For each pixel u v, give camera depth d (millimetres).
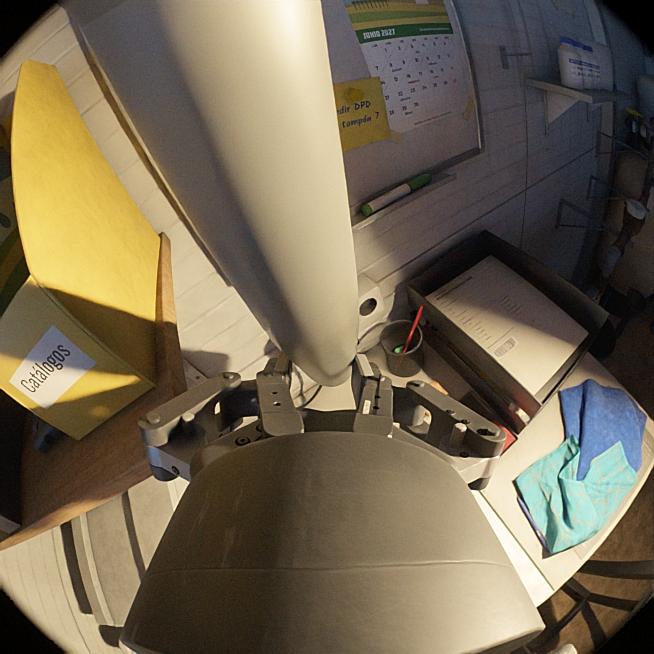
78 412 138
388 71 309
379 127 365
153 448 84
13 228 128
